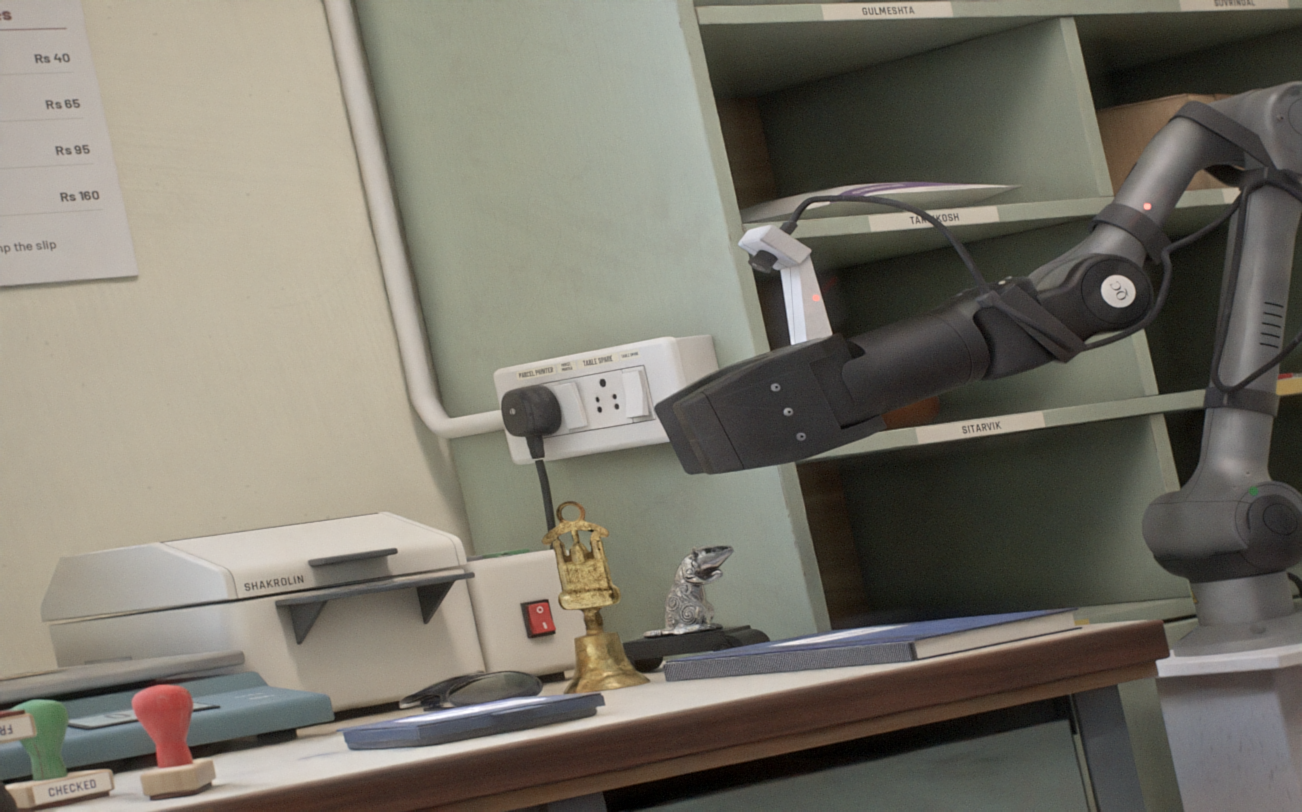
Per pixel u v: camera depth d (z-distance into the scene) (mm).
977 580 2822
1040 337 2305
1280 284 2414
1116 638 2085
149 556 2270
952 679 1995
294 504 2601
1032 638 2093
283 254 2633
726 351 2435
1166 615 2630
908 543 2875
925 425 2738
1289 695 2328
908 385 2275
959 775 2034
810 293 2299
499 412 2597
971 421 2534
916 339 2281
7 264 2478
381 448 2659
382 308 2682
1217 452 2388
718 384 2222
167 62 2596
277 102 2653
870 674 1961
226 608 2214
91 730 2027
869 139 2844
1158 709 2581
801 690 1922
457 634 2315
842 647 2065
